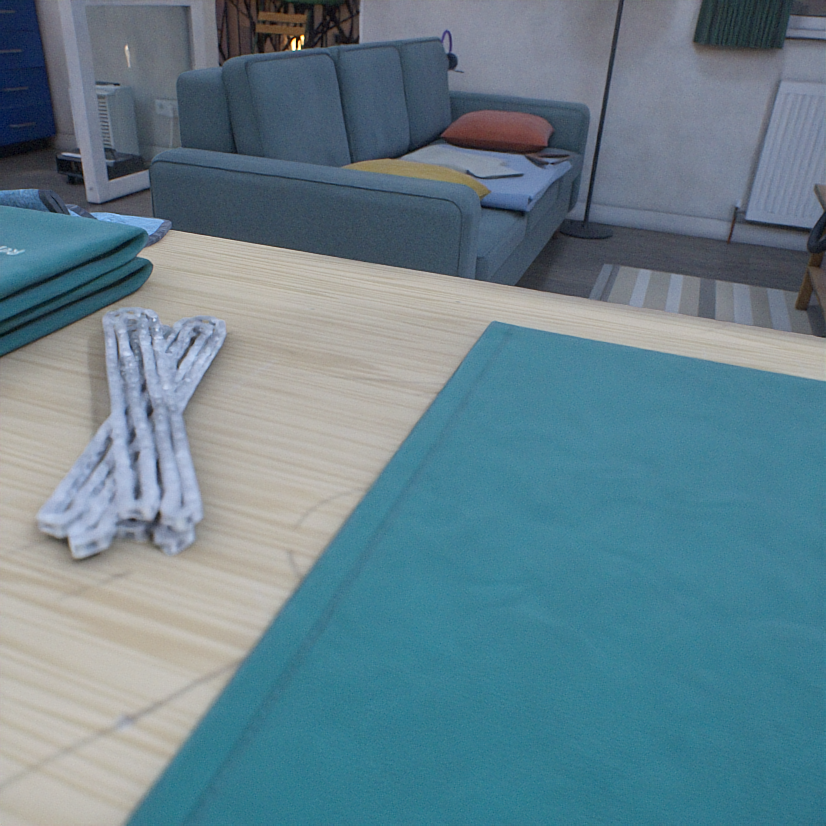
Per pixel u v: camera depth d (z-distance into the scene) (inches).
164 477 12.17
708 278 126.16
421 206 68.80
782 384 17.52
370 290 22.11
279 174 72.82
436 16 147.71
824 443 15.25
